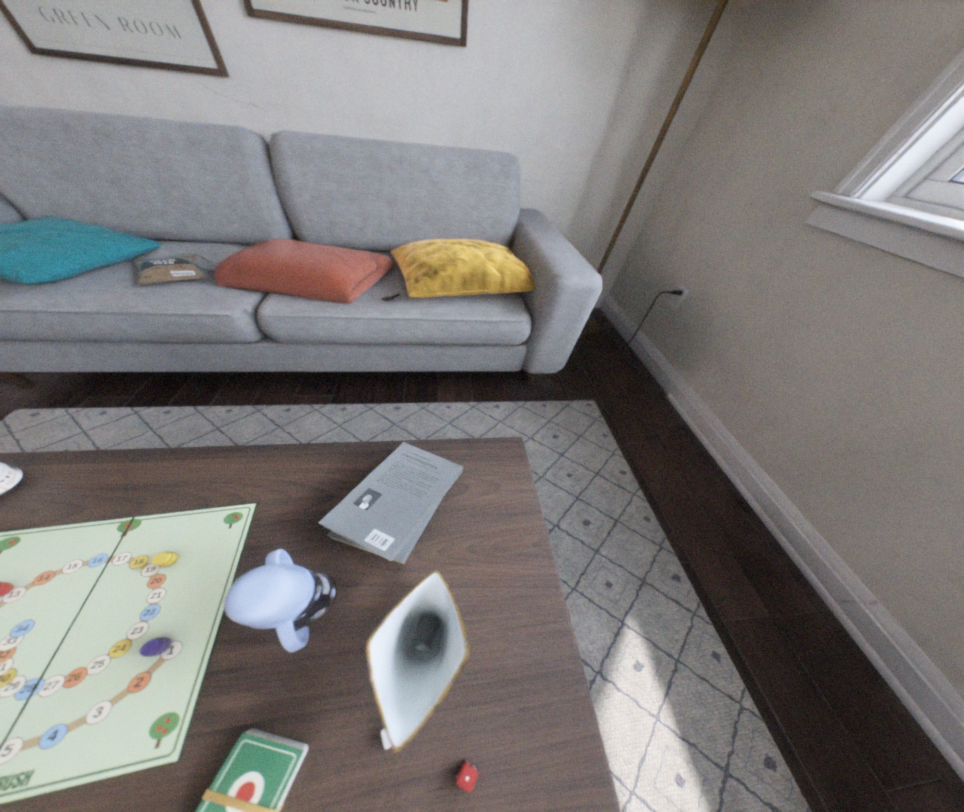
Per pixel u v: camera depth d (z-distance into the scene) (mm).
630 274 1670
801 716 662
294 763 301
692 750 609
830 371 831
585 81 1109
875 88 736
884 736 651
